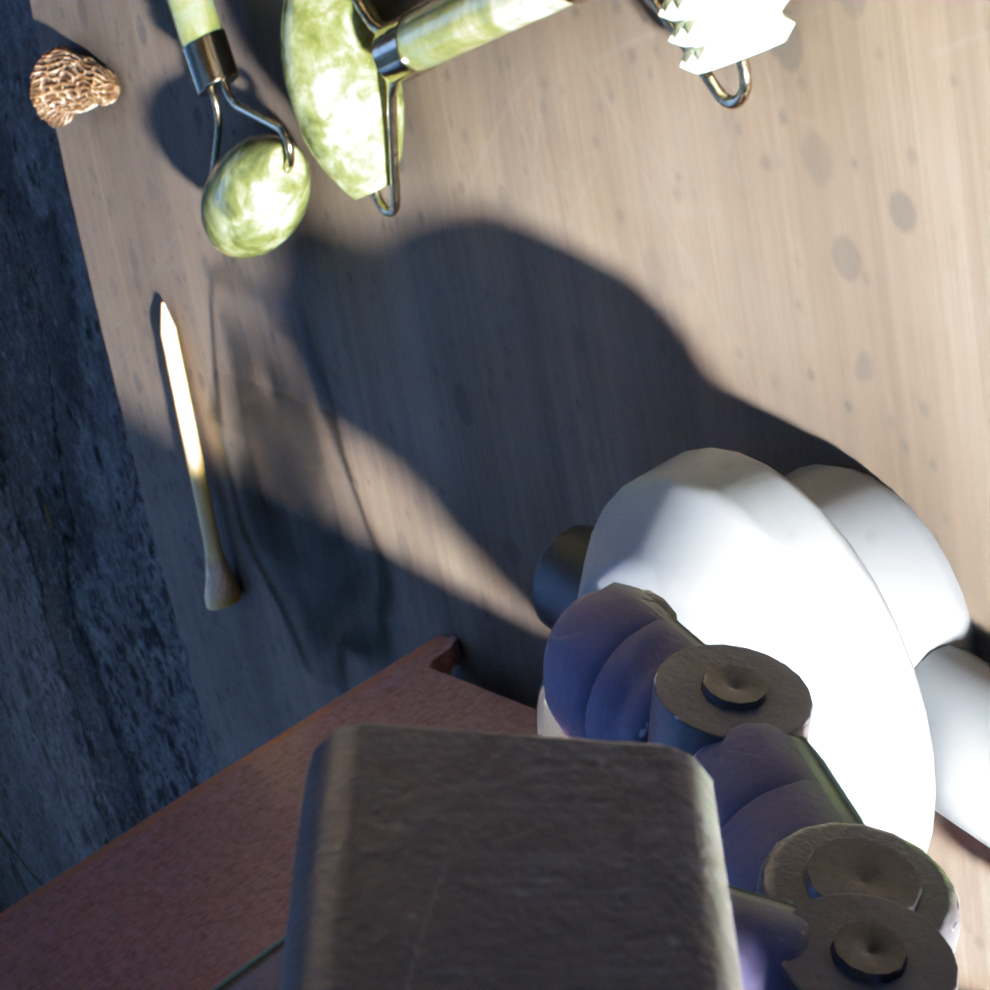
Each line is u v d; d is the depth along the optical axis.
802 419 0.322
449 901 0.055
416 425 0.427
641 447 0.361
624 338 0.352
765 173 0.304
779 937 0.105
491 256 0.375
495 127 0.357
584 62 0.328
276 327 0.465
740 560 0.280
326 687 0.528
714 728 0.135
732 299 0.323
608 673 0.143
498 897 0.056
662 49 0.311
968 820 0.292
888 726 0.281
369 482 0.456
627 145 0.328
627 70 0.320
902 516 0.305
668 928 0.056
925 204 0.280
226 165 0.407
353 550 0.479
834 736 0.279
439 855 0.057
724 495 0.285
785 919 0.107
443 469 0.425
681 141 0.317
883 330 0.298
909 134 0.277
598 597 0.148
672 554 0.286
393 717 0.421
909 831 0.290
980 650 0.310
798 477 0.313
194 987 0.340
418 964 0.053
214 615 0.579
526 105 0.346
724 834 0.129
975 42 0.260
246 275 0.467
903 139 0.278
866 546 0.300
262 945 0.348
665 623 0.146
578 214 0.347
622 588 0.149
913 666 0.286
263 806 0.398
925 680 0.297
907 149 0.278
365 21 0.353
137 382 0.558
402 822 0.058
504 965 0.054
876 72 0.276
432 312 0.402
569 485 0.386
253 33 0.417
